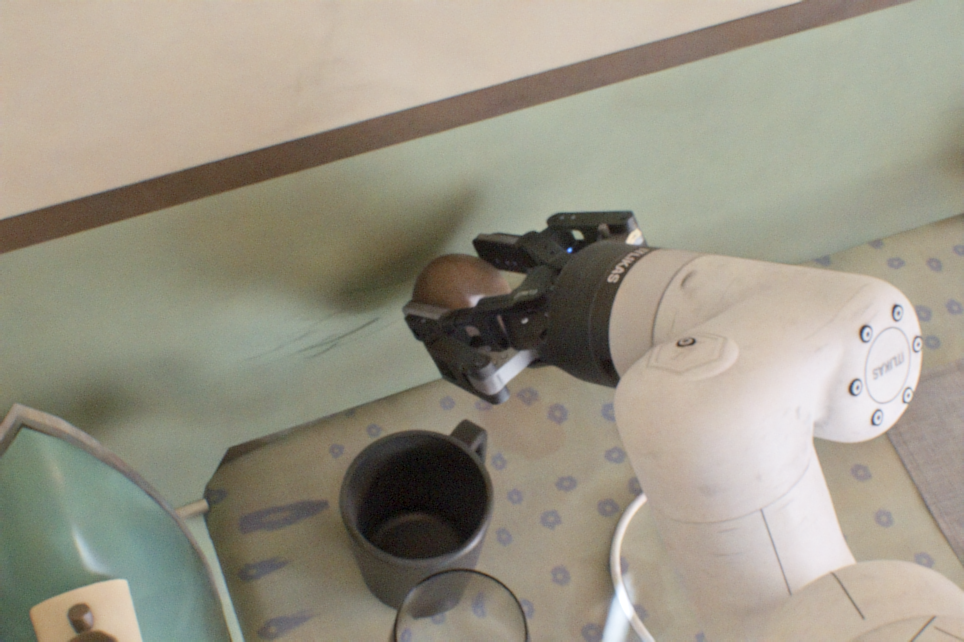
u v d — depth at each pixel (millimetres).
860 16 876
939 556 887
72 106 702
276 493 898
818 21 864
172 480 1010
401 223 872
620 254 750
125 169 750
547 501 899
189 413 951
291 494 898
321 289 895
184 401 938
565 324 754
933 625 472
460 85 794
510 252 866
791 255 1079
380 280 911
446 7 742
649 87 855
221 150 765
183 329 876
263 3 695
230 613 1213
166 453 979
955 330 976
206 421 966
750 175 972
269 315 897
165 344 881
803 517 628
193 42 698
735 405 598
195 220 800
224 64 717
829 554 645
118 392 903
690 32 829
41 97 690
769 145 951
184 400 937
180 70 709
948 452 924
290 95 751
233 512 892
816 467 637
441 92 792
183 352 894
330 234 855
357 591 864
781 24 853
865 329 642
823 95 928
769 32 855
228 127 753
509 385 945
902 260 1007
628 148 896
